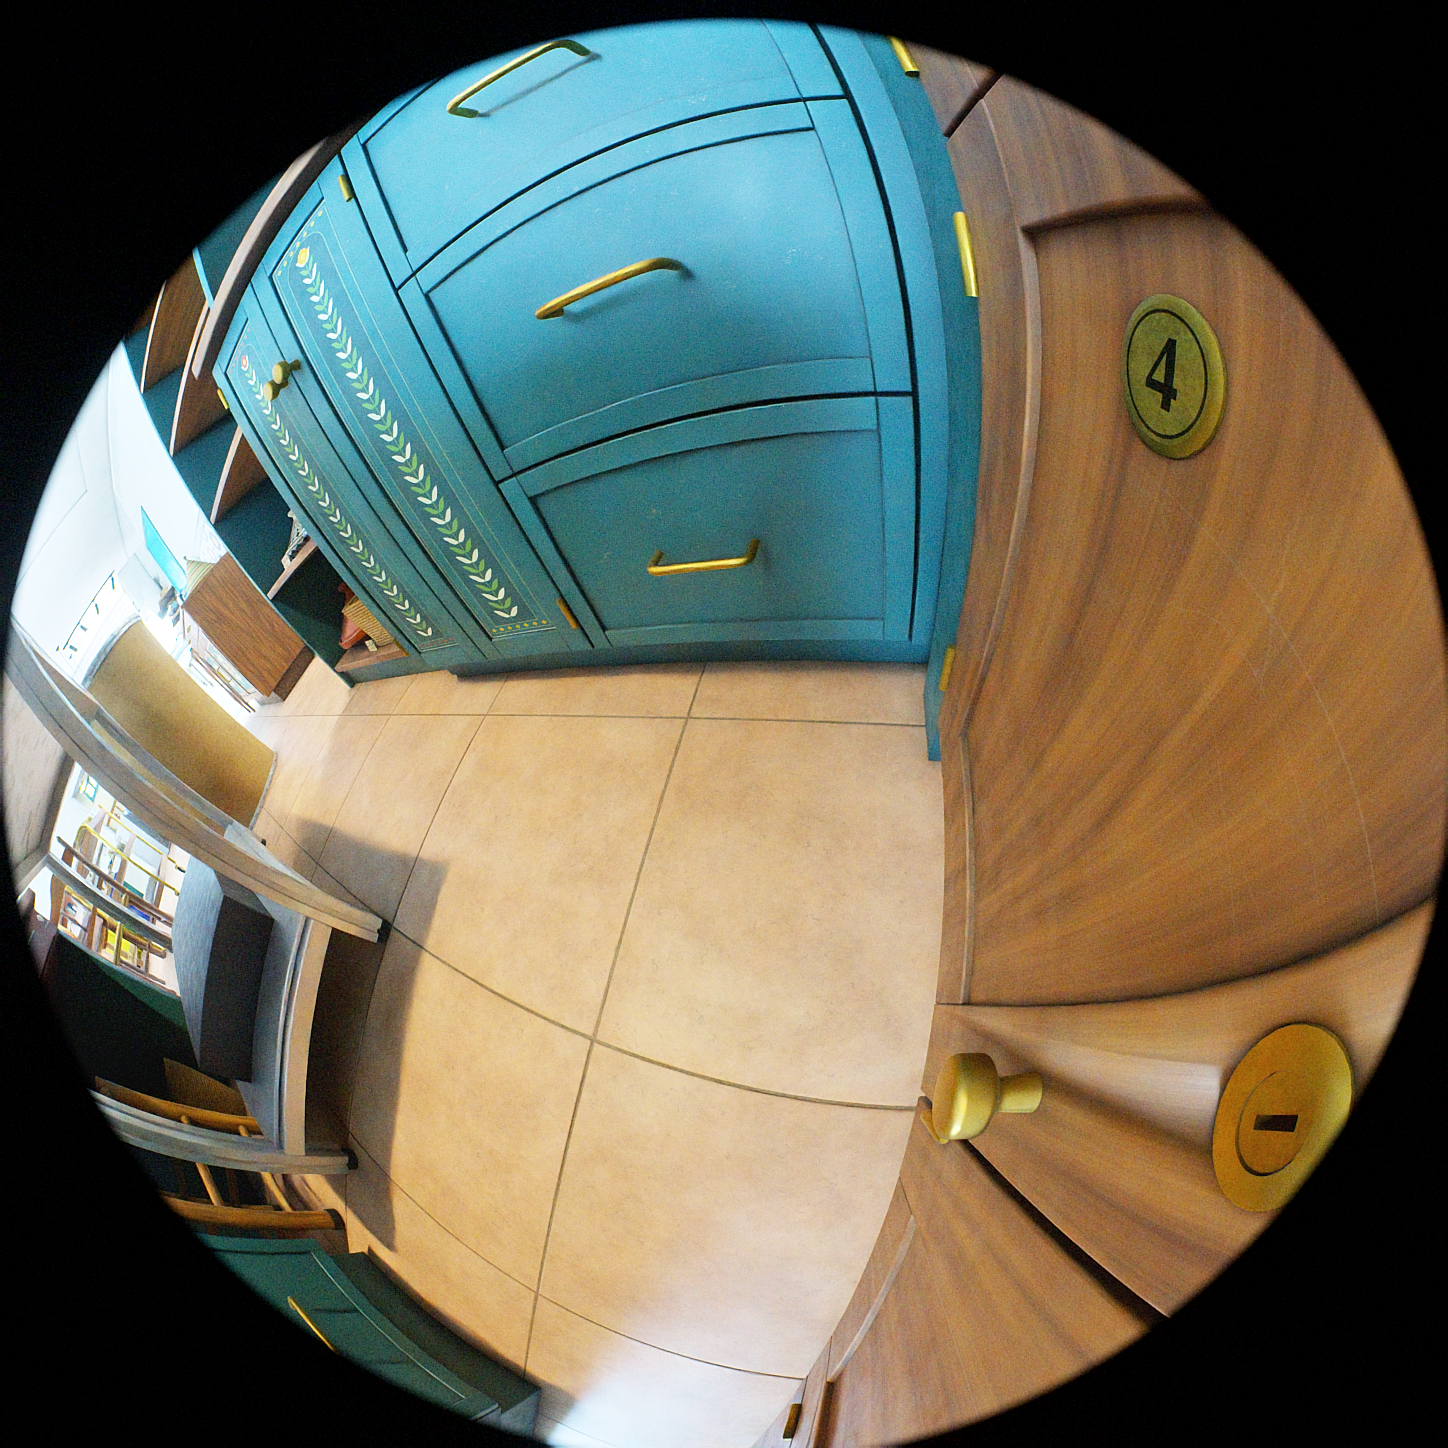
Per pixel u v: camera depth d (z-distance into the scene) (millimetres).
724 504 339
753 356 218
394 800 619
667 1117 280
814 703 510
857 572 370
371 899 502
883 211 93
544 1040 343
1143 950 57
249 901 320
